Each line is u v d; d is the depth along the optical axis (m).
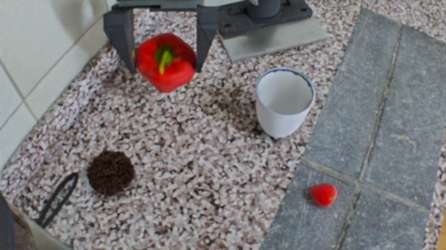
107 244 0.461
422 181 0.521
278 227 0.482
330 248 0.466
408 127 0.575
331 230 0.480
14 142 0.472
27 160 0.487
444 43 0.696
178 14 0.706
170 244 0.466
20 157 0.471
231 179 0.521
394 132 0.569
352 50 0.666
